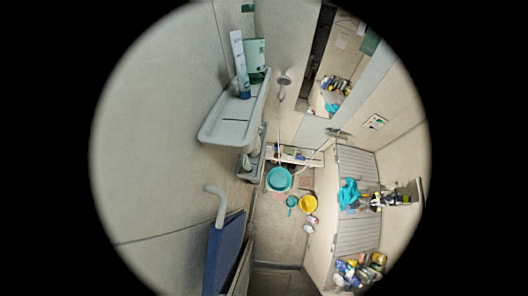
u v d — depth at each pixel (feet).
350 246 1.813
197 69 0.414
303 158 3.801
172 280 0.276
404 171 1.505
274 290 2.461
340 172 2.757
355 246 1.778
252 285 2.614
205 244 0.752
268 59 1.401
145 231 0.236
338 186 2.637
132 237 0.169
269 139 4.015
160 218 0.333
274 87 1.958
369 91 1.260
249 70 0.765
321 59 1.150
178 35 0.204
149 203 0.284
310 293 2.210
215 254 0.525
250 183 2.539
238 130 0.689
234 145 0.538
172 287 0.249
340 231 2.062
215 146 0.591
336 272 1.542
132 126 0.198
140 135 0.236
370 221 2.006
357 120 2.053
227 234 0.737
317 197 3.810
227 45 0.564
